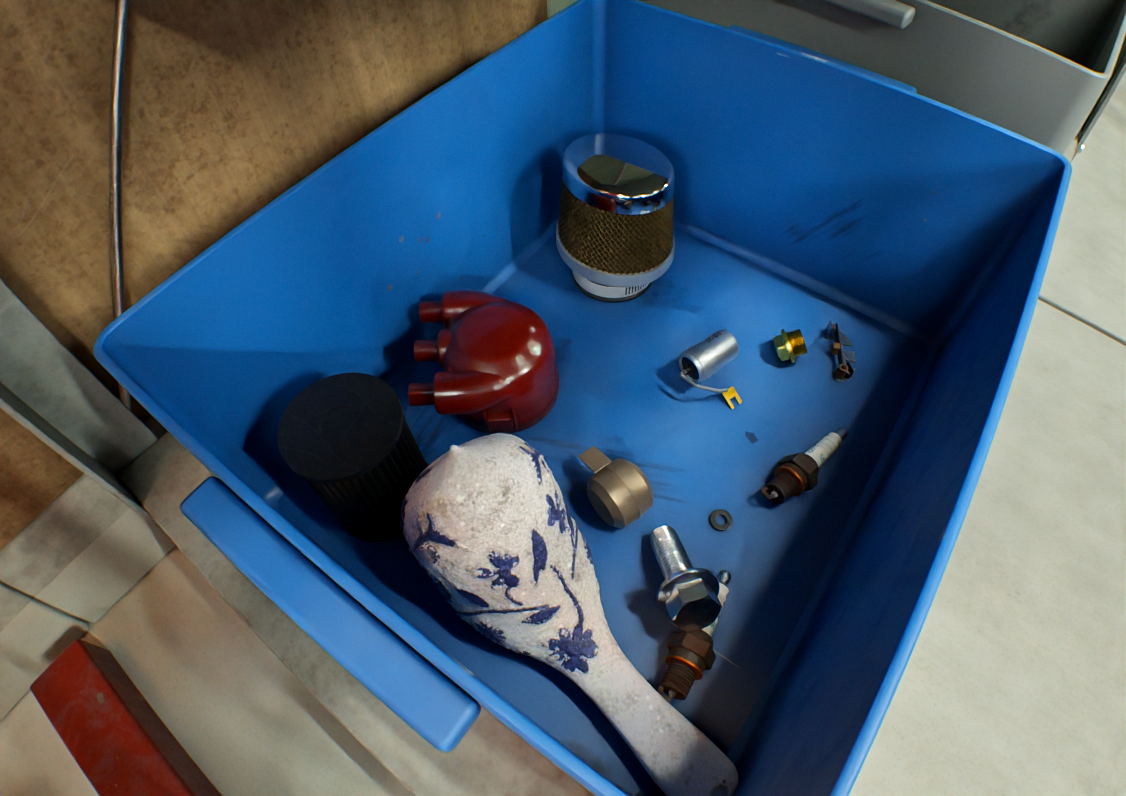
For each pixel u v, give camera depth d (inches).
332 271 12.49
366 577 13.08
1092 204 27.40
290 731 15.70
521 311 14.27
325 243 11.97
